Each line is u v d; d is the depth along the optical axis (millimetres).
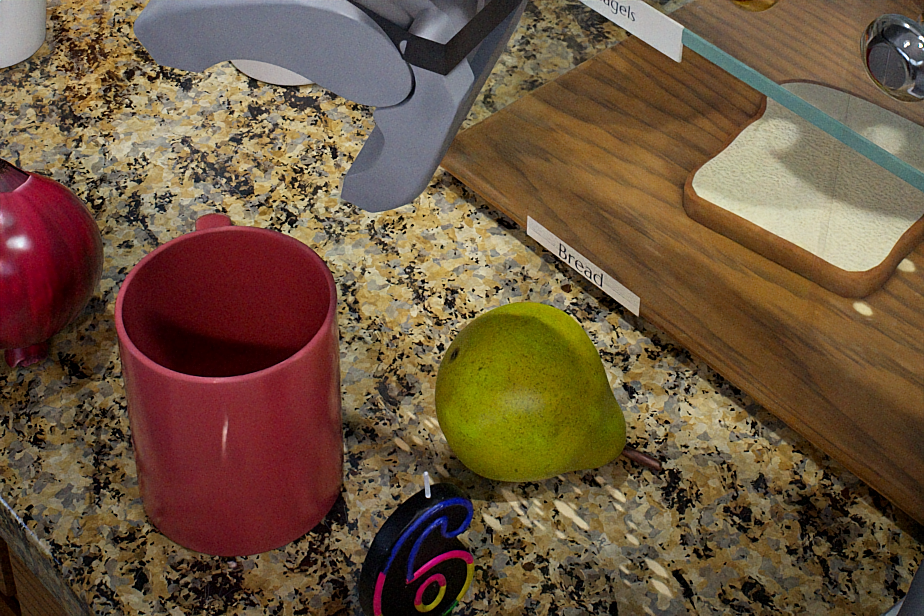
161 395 668
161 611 694
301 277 723
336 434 718
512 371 708
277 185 887
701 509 739
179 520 708
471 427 711
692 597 706
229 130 918
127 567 710
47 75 949
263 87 946
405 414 775
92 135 913
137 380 674
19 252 745
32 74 950
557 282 839
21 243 746
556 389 707
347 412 775
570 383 710
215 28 586
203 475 687
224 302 742
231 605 697
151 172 892
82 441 758
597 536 727
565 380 709
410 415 774
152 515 721
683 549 723
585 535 727
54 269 751
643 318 823
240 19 576
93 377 786
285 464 693
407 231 864
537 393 705
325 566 712
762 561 720
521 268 846
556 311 735
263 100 938
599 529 730
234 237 723
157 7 606
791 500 744
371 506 736
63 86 943
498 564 715
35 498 734
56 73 951
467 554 671
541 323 723
